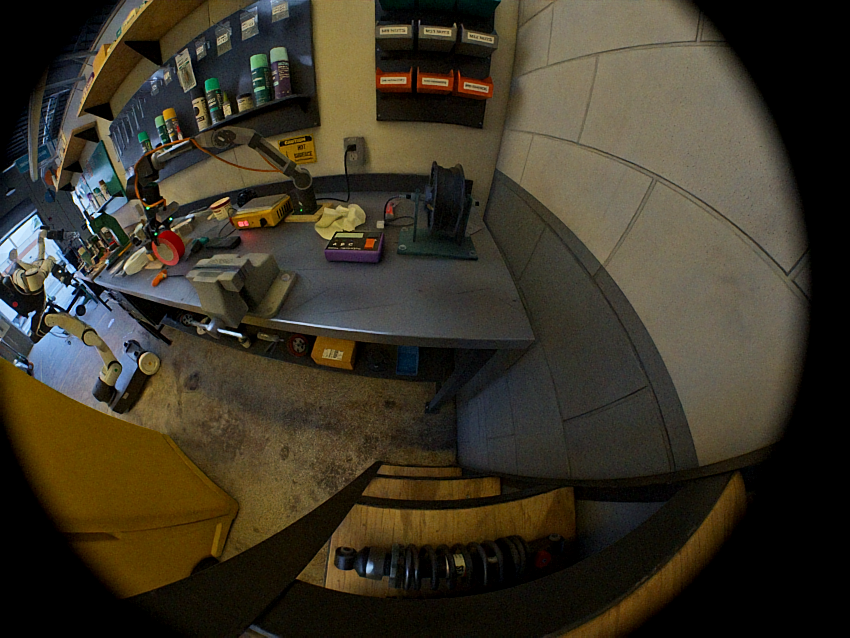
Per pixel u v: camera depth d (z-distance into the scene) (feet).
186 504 0.917
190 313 3.463
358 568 0.326
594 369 0.746
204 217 2.547
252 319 1.151
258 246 1.701
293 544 0.210
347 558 0.361
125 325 3.825
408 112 1.803
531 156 1.372
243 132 1.159
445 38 0.900
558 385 1.018
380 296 1.259
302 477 2.318
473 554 0.376
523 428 1.273
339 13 0.882
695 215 0.213
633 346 0.525
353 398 3.420
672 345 0.326
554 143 1.024
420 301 1.233
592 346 0.795
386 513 0.604
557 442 0.854
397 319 1.140
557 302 1.167
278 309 1.144
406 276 1.388
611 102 0.426
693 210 0.217
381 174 2.426
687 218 0.251
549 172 1.166
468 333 1.072
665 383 0.319
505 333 1.064
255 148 1.332
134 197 0.836
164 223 1.306
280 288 1.238
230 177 2.431
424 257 1.540
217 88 1.180
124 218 2.728
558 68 0.666
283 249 1.641
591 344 0.805
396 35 0.916
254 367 3.675
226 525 1.251
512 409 1.524
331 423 3.060
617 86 0.339
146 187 0.888
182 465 1.619
